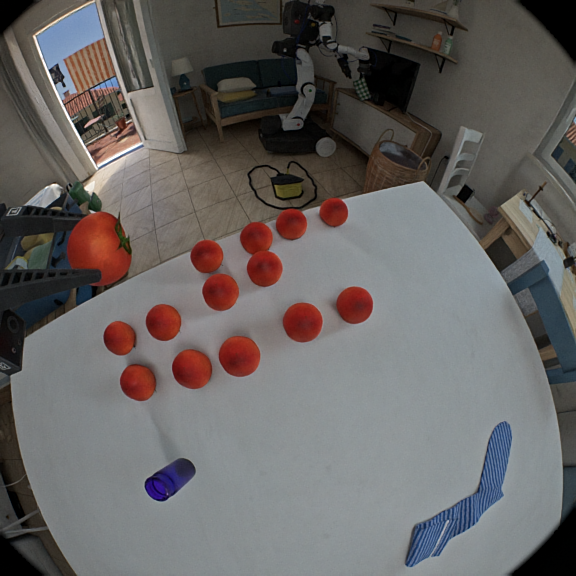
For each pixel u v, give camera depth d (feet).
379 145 3.838
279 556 0.499
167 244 4.446
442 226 1.407
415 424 0.812
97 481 0.607
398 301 1.121
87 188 5.877
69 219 0.386
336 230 1.345
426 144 3.899
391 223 1.389
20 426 0.617
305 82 4.237
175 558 0.435
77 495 0.513
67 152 4.718
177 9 2.696
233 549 0.516
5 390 1.849
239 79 5.177
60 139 4.137
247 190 5.187
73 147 4.931
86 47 3.288
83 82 4.803
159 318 0.911
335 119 5.752
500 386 0.825
